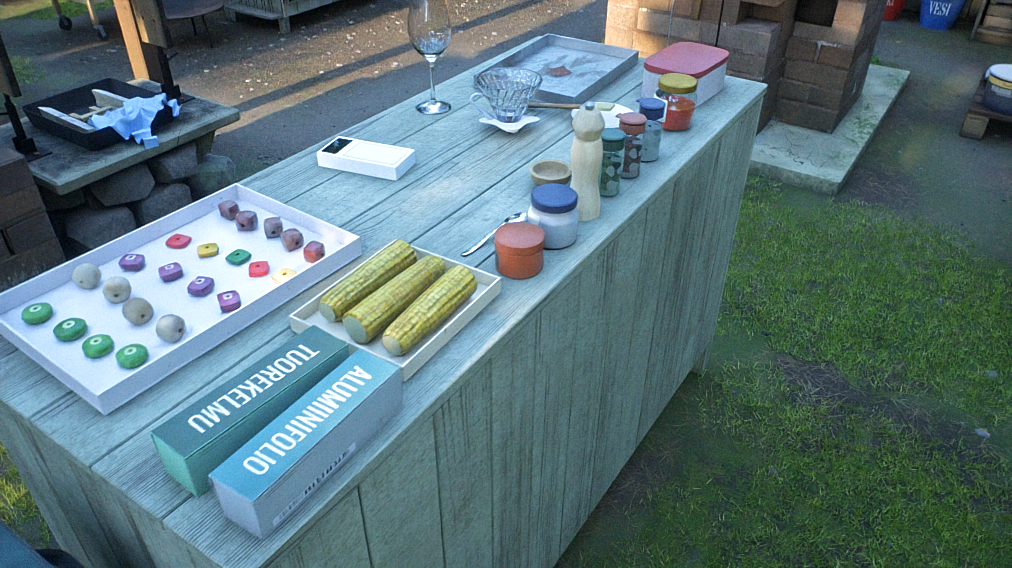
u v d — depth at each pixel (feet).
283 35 14.535
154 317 3.074
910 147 10.637
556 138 4.542
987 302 7.632
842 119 10.898
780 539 5.314
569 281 3.423
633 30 10.346
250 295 3.202
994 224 8.910
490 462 3.348
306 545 2.339
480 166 4.231
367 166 4.101
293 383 2.534
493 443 3.307
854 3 9.526
